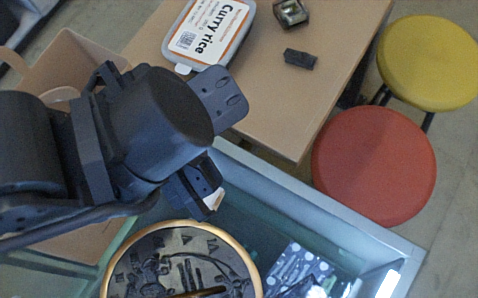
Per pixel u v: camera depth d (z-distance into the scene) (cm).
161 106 23.4
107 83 36.8
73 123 23.6
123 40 191.5
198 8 74.3
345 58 72.8
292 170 160.3
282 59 74.0
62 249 52.7
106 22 196.9
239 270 60.8
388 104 166.1
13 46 184.3
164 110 23.5
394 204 90.3
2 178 19.4
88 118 23.9
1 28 177.9
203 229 63.5
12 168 19.9
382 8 76.1
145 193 27.1
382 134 96.5
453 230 145.3
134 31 192.7
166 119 23.2
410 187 91.2
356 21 75.5
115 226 63.9
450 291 137.6
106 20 197.4
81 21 199.2
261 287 59.4
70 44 52.7
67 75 55.0
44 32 199.7
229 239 62.4
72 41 52.6
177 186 37.9
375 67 172.9
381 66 104.0
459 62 101.4
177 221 64.2
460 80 99.5
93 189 23.3
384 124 97.3
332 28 75.4
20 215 21.1
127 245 63.5
